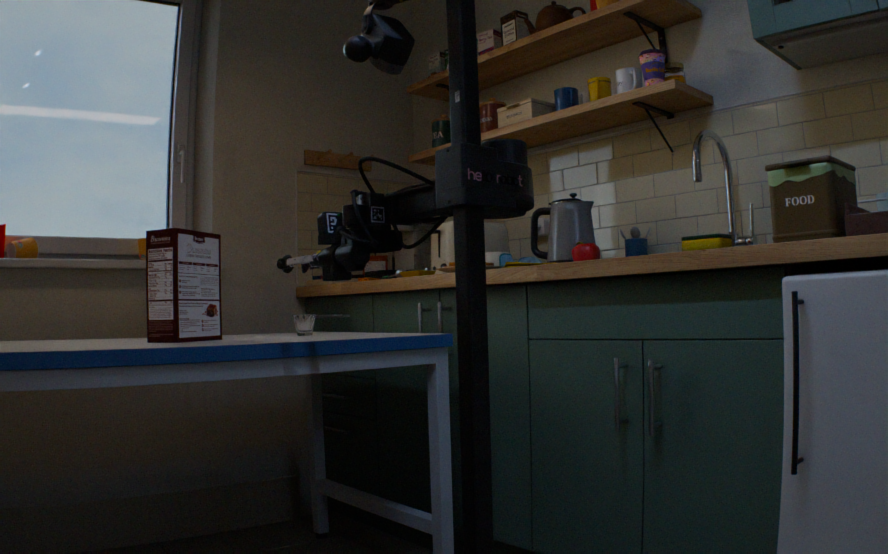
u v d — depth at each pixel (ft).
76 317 6.939
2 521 6.103
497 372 6.135
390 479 7.381
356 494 7.061
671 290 4.782
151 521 7.251
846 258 3.661
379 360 5.669
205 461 7.812
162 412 7.520
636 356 5.006
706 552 4.457
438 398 6.048
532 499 5.777
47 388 3.946
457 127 3.607
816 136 5.563
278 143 8.714
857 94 5.221
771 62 5.904
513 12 7.911
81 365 4.084
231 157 8.278
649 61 6.212
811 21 4.619
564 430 5.526
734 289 4.394
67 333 6.859
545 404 5.692
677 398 4.721
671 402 4.759
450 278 6.437
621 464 5.078
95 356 4.152
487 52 7.836
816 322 3.809
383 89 9.846
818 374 3.786
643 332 4.963
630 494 5.000
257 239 8.461
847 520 3.554
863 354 3.560
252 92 8.495
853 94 5.252
